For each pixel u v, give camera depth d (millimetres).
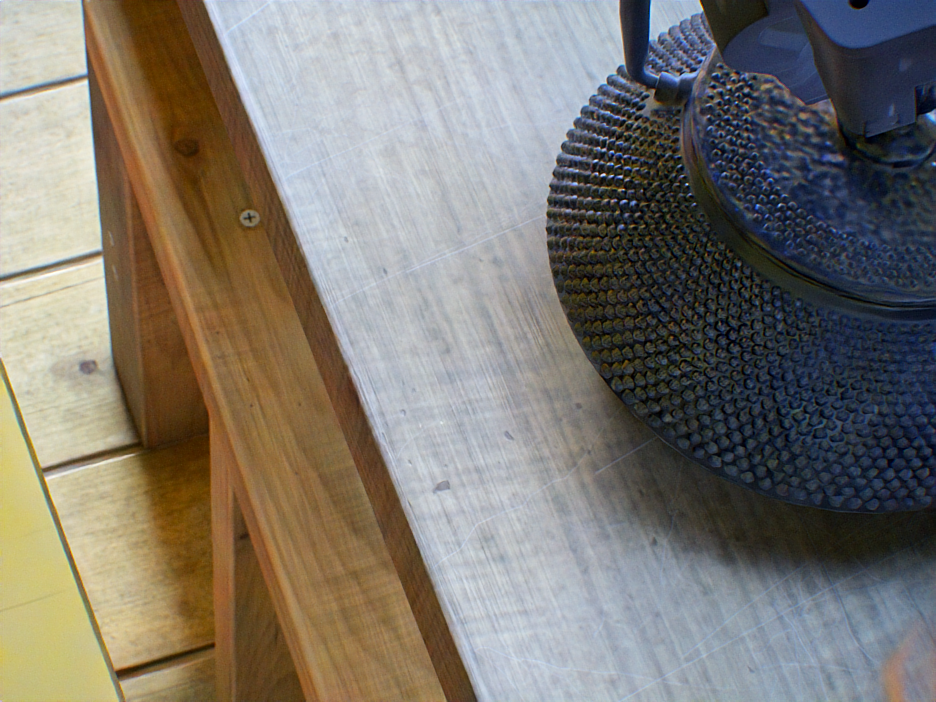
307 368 865
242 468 844
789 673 472
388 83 544
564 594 478
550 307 514
